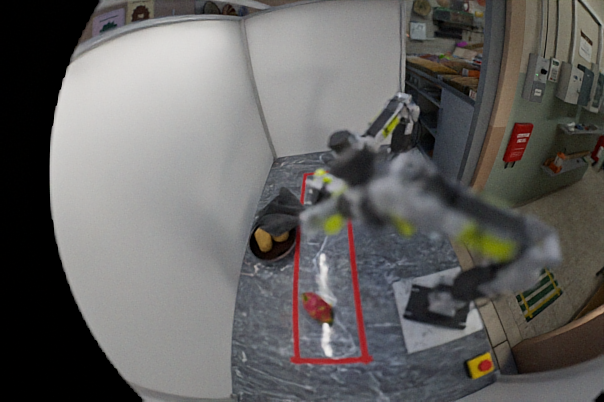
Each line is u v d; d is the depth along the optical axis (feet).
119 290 0.318
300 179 3.506
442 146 5.733
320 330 1.606
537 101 2.755
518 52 2.339
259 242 2.198
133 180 0.722
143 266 0.654
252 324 1.556
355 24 2.708
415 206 0.789
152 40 0.666
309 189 3.294
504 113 3.106
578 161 4.342
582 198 5.299
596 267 2.917
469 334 1.443
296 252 2.366
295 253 2.354
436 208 0.774
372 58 3.136
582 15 1.499
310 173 3.628
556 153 4.236
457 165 5.029
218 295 1.480
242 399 0.751
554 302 2.823
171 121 1.180
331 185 1.864
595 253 3.301
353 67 3.199
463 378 1.056
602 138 3.960
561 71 2.527
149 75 0.779
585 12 1.399
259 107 3.285
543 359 1.382
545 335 1.749
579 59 2.320
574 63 2.407
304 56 2.930
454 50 9.311
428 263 2.193
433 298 1.357
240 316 1.602
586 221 4.398
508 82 2.702
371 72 3.300
